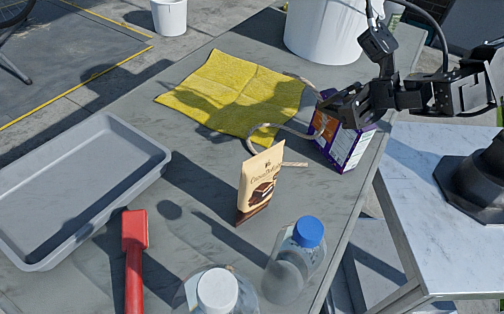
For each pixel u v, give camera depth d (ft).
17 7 8.503
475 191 2.149
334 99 1.600
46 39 7.443
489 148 2.142
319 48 2.954
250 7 9.960
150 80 2.602
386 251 3.460
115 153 1.996
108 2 9.272
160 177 1.910
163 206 1.769
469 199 2.211
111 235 1.614
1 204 1.660
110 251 1.554
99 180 1.837
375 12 2.770
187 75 2.704
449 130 2.817
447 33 8.768
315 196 1.923
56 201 1.709
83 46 7.361
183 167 1.983
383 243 3.528
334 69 3.020
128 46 7.540
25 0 8.856
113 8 9.004
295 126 2.366
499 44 1.188
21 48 7.068
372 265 3.327
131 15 8.777
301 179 2.008
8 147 4.994
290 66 2.975
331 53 2.969
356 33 2.839
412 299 1.879
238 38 3.274
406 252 1.981
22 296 1.363
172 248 1.600
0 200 1.675
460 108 1.243
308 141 2.264
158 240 1.622
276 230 1.732
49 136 5.252
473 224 2.100
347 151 1.936
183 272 1.519
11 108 5.629
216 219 1.745
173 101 2.407
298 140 2.261
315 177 2.031
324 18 2.730
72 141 1.947
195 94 2.502
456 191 2.260
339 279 3.517
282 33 3.461
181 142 2.134
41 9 8.555
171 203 1.788
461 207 2.158
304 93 2.683
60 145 1.886
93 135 2.065
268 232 1.719
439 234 2.018
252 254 1.620
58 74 6.491
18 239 1.535
